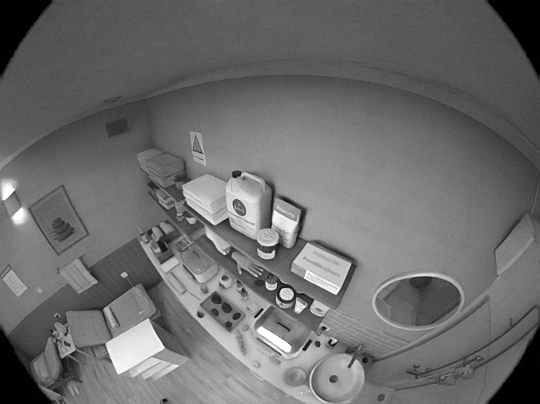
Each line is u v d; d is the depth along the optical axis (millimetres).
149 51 215
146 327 1121
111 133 1162
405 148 394
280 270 668
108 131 1128
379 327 741
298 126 580
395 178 450
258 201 680
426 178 383
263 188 688
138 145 1457
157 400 844
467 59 73
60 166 814
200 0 93
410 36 110
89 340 838
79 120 841
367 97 398
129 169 1466
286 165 690
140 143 1467
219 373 1340
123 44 138
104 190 1293
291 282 624
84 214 1149
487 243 272
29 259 538
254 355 992
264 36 235
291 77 502
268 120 642
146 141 1513
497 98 88
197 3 98
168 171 1145
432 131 321
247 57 416
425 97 292
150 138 1537
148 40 162
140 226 1779
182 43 223
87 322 1019
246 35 228
